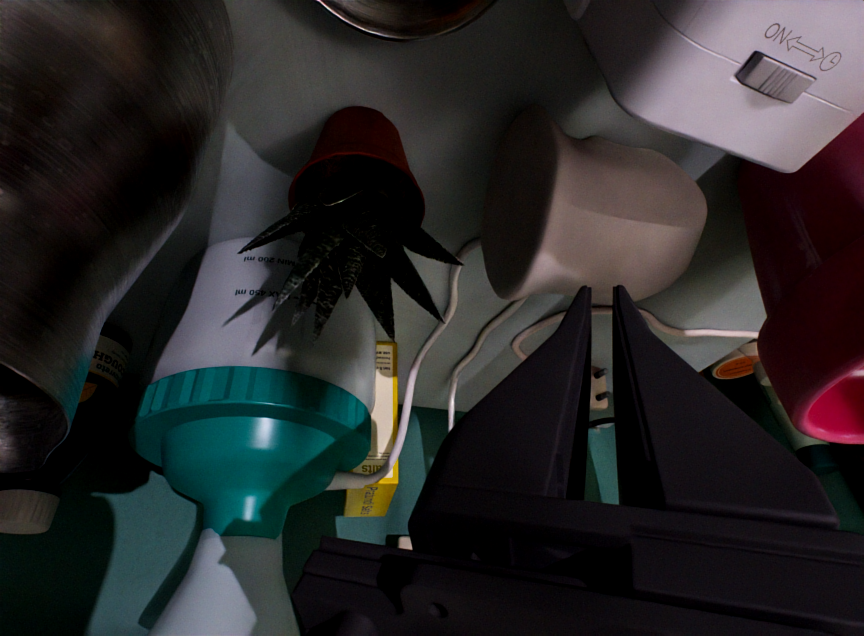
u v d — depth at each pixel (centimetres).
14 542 31.3
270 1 17.2
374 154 17.5
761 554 5.8
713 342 39.0
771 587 5.4
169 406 20.7
